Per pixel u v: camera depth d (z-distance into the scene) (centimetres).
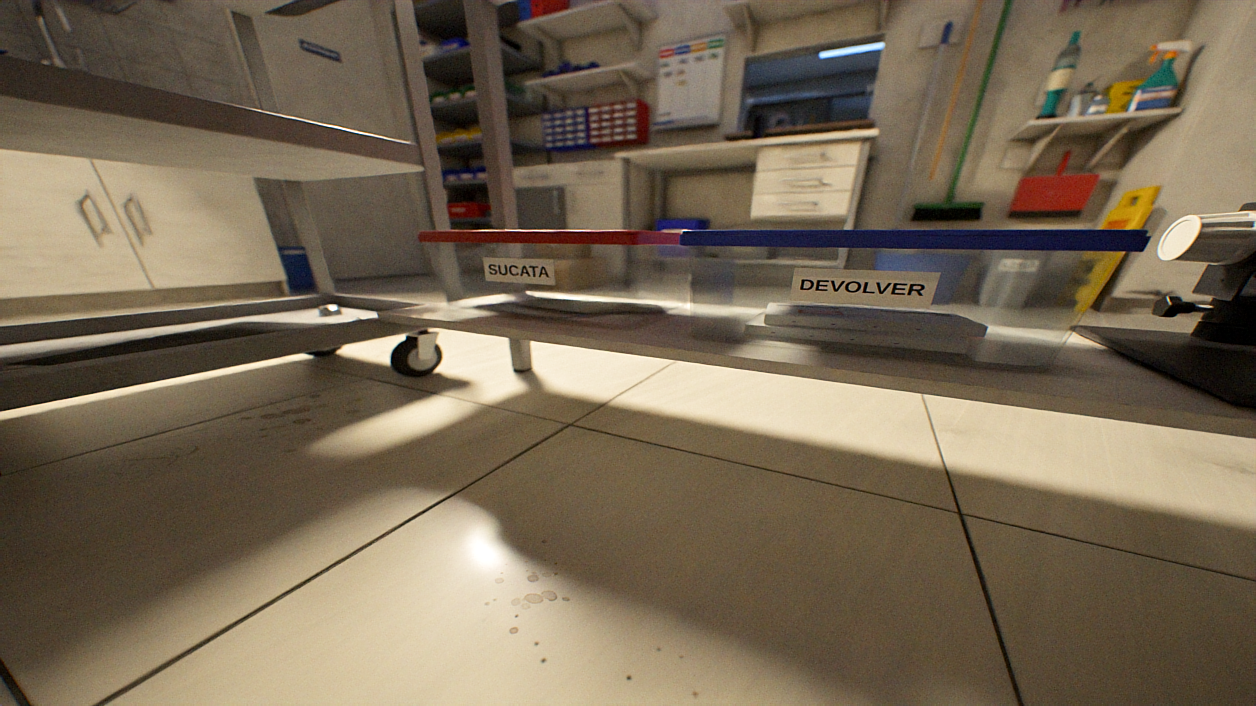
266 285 184.4
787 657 26.7
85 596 30.7
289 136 52.0
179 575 32.7
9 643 27.1
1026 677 25.6
